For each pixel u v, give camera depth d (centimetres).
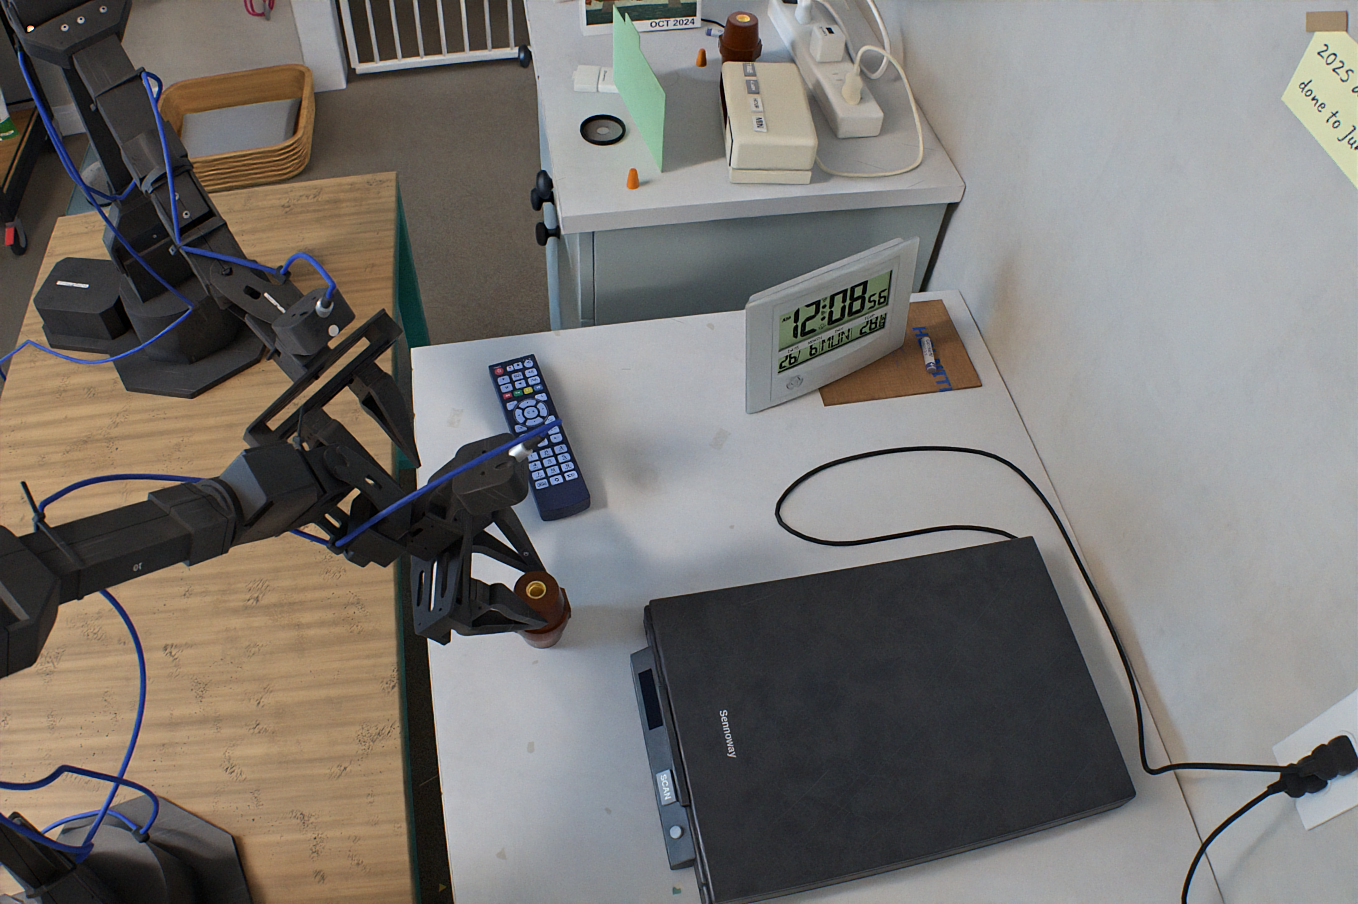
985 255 105.3
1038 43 87.6
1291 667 64.4
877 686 78.7
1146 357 79.1
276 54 237.3
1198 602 75.3
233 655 82.6
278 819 74.5
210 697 80.0
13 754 74.4
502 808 74.8
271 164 220.8
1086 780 74.6
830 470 96.3
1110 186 80.5
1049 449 97.2
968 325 109.3
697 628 80.8
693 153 106.5
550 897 70.9
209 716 79.0
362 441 97.3
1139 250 77.9
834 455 97.4
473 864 71.9
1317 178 56.8
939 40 107.6
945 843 71.2
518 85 255.0
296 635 84.4
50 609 43.2
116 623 83.1
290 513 61.2
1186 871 74.1
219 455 94.9
